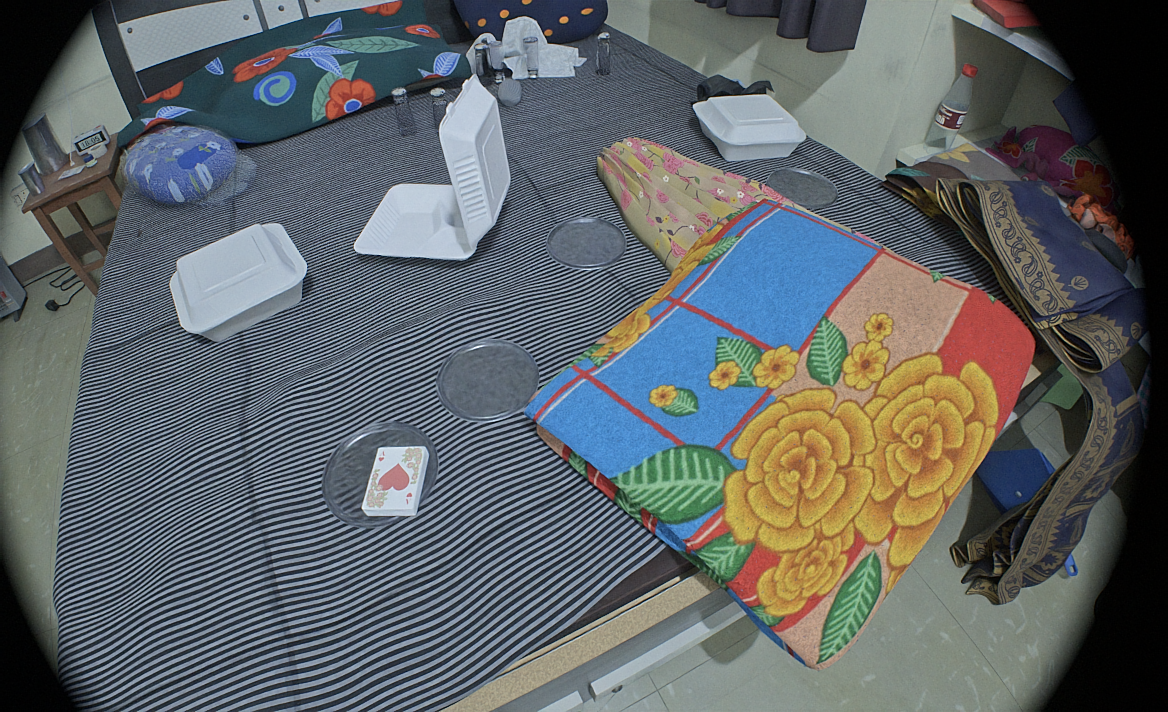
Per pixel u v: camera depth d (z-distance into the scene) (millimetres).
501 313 824
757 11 1192
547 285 873
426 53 1341
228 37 1426
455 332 802
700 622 753
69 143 1575
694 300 742
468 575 568
